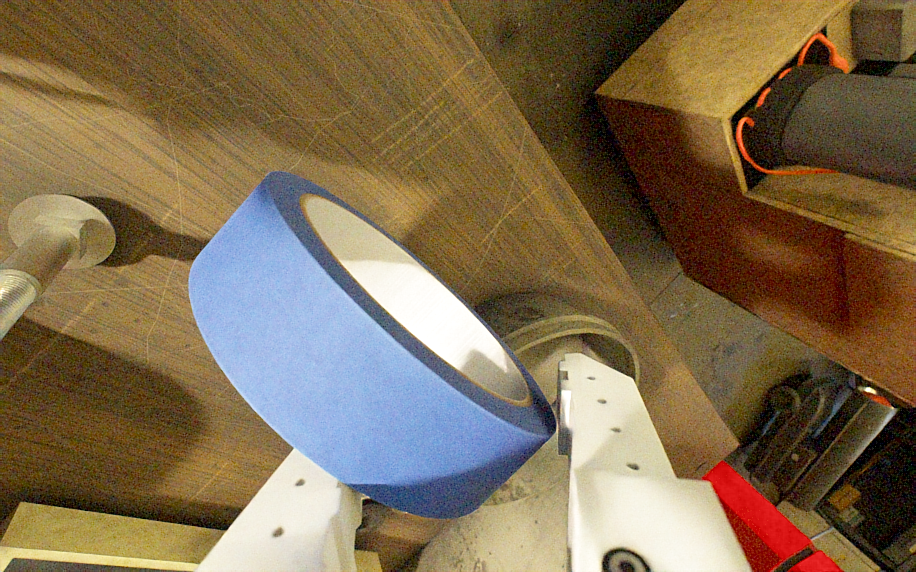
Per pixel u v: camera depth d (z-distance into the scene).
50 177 0.126
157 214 0.141
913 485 4.203
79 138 0.124
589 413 0.085
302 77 0.139
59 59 0.115
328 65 0.140
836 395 2.673
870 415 2.459
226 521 0.221
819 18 0.755
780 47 0.772
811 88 0.731
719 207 1.012
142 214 0.140
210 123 0.135
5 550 0.152
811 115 0.721
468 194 0.184
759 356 2.487
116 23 0.116
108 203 0.135
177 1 0.118
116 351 0.158
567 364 0.106
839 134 0.689
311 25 0.133
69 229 0.123
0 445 0.158
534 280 0.224
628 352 0.214
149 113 0.128
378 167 0.163
